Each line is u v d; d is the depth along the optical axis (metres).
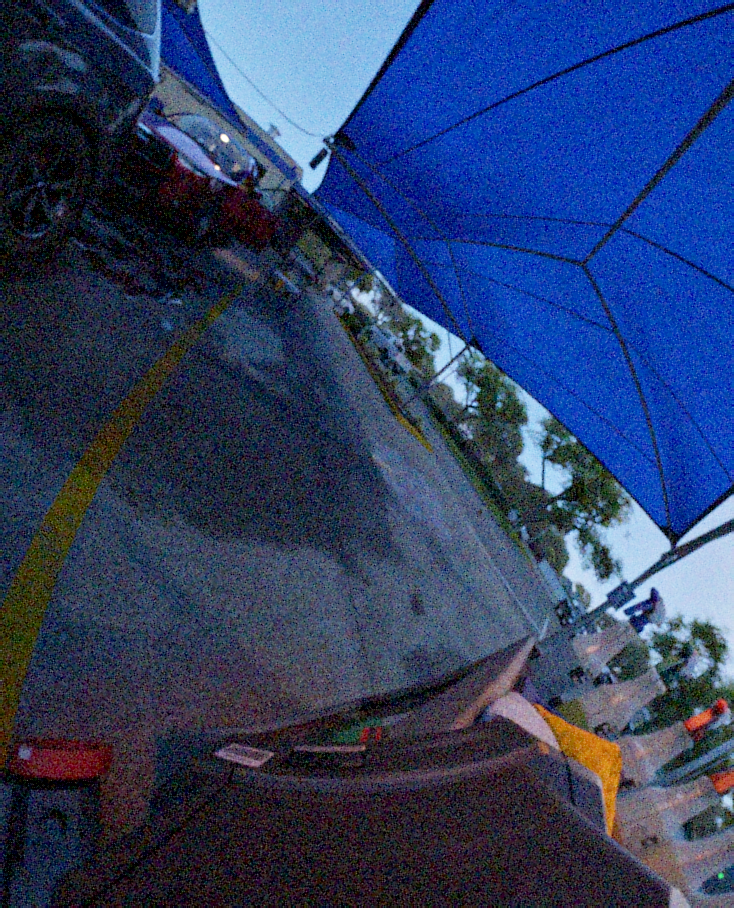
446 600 2.178
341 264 20.123
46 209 0.544
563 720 0.177
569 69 0.500
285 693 0.717
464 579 2.935
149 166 1.430
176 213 1.985
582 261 2.036
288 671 0.785
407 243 4.431
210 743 0.223
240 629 0.762
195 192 1.933
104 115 0.457
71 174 0.549
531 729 0.124
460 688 0.257
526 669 0.386
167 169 1.541
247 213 3.103
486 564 4.475
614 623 34.364
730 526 0.993
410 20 0.647
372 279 31.483
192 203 2.027
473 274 4.567
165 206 1.827
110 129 0.550
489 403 19.227
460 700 0.193
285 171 8.969
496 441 48.670
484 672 0.296
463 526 4.799
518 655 0.312
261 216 3.267
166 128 1.352
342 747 0.050
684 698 6.329
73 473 0.556
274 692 0.693
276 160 8.483
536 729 0.139
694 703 5.754
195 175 1.762
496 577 4.536
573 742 0.139
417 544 2.463
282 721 0.461
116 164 0.790
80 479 0.570
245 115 6.596
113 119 0.521
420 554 2.370
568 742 0.143
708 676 6.007
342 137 2.861
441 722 0.146
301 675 0.809
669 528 2.269
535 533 49.389
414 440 6.319
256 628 0.810
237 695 0.602
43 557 0.383
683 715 5.804
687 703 6.076
